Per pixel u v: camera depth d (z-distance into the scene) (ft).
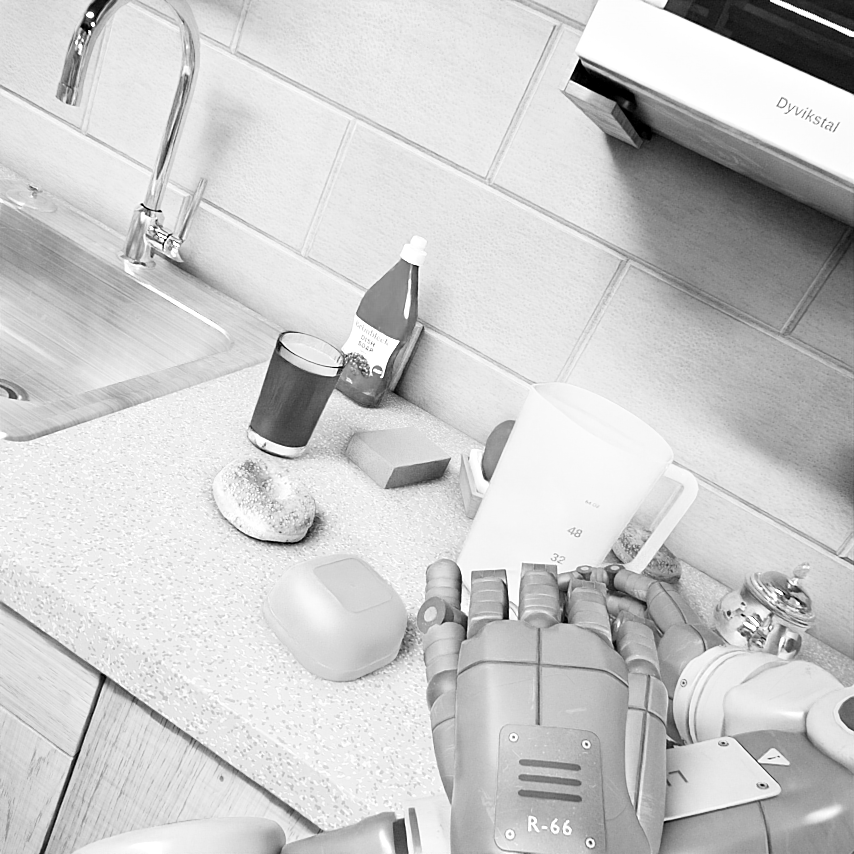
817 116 1.675
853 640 3.123
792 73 1.672
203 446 2.416
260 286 3.620
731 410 3.057
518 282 3.210
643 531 3.091
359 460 2.731
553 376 3.262
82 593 1.680
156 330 3.378
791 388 2.963
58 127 3.771
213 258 3.666
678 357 3.072
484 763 0.824
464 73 3.070
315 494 2.454
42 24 3.655
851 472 2.966
